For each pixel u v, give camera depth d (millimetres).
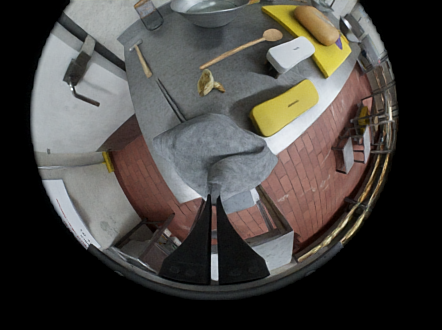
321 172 923
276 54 211
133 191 1104
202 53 287
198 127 153
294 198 923
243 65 272
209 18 222
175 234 963
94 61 237
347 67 236
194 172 143
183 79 280
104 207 572
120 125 739
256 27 289
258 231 890
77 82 207
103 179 825
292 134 236
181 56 292
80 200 309
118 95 487
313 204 850
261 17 296
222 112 259
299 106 191
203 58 284
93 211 384
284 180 983
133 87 295
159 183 1098
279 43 274
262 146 145
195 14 204
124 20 245
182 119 263
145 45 319
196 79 277
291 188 954
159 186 1092
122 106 584
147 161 1147
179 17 328
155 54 305
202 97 268
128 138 1040
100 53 280
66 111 227
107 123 596
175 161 149
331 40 183
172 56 296
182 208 1032
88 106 359
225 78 270
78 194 331
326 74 232
